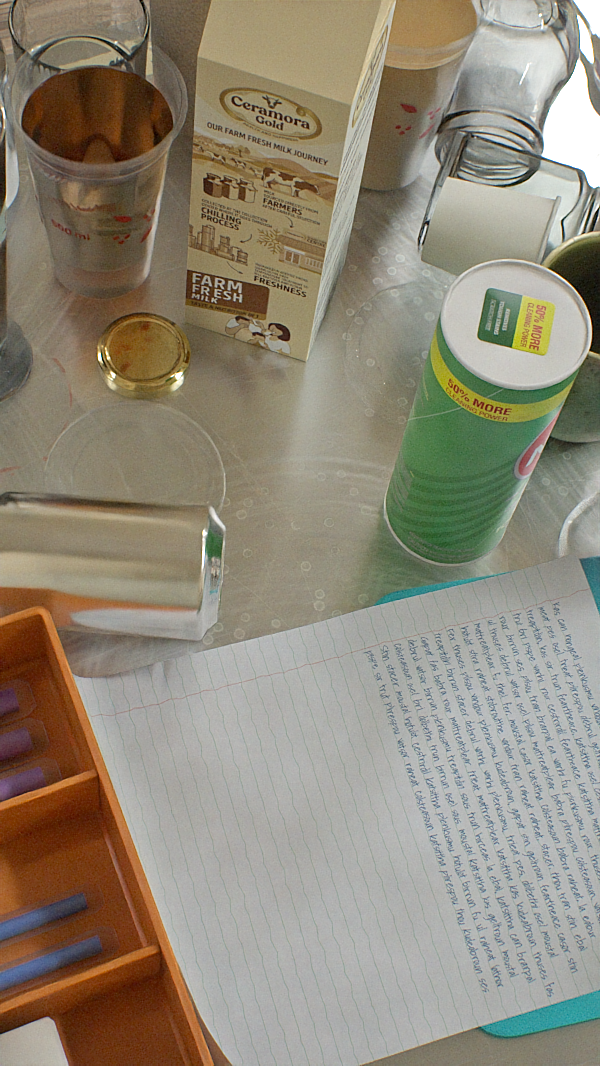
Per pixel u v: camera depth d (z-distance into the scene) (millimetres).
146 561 752
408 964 745
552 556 849
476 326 696
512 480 763
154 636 776
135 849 699
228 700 796
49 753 772
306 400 878
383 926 752
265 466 857
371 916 754
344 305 908
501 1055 732
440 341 698
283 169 754
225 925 747
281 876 759
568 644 821
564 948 752
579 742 798
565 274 842
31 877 745
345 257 914
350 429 872
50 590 754
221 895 753
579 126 982
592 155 973
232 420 868
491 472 749
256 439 864
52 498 770
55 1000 688
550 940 753
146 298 898
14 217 914
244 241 812
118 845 730
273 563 832
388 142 899
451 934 750
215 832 766
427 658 811
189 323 892
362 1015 734
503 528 825
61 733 777
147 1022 721
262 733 790
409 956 746
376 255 925
